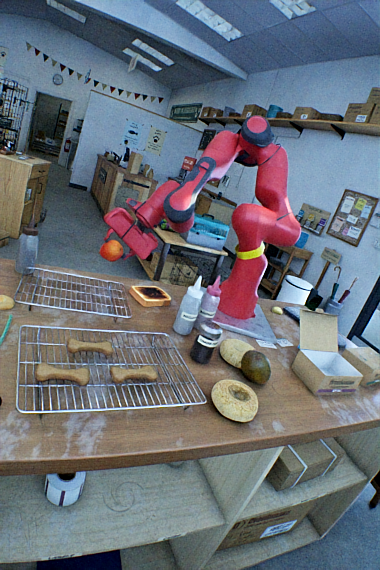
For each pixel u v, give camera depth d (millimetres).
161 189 1095
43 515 705
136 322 915
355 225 3874
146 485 880
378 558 1341
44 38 8696
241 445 627
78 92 9724
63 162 10473
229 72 6468
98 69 9639
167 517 810
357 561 1310
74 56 9223
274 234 1056
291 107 5219
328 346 1003
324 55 4479
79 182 7542
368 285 3629
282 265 4646
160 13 5461
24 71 8894
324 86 4594
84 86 9711
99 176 6722
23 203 3408
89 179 7599
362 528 1502
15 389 551
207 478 962
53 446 477
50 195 6041
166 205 1004
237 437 629
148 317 965
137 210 1088
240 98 6718
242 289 1117
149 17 5430
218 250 3584
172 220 1022
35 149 12035
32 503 721
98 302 948
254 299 1159
